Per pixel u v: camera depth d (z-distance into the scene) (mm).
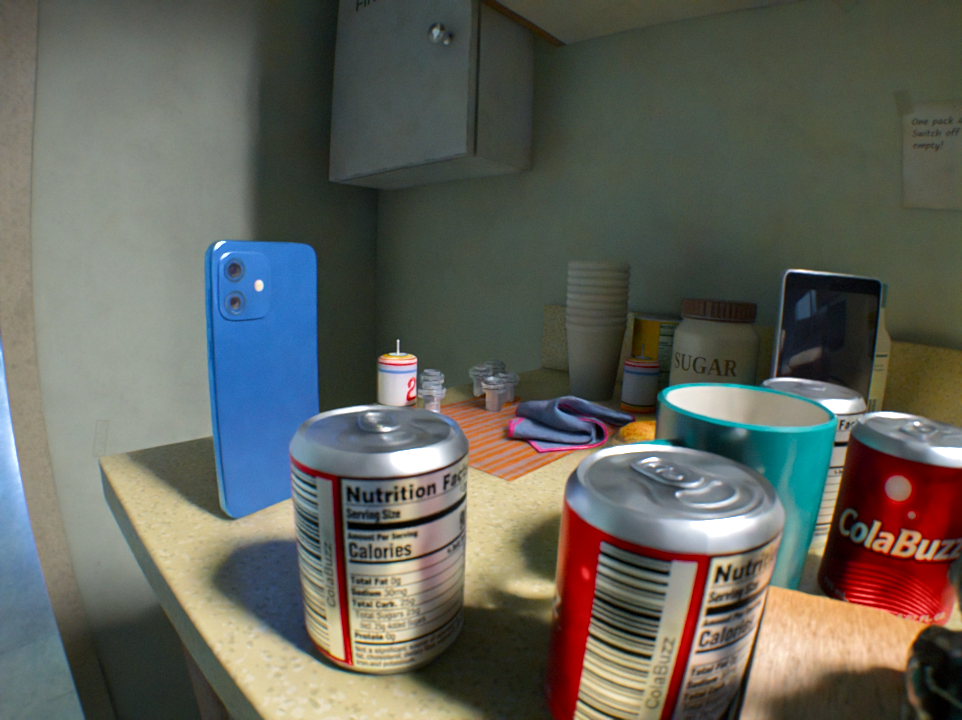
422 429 186
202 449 389
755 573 118
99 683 698
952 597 167
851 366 323
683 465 156
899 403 464
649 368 537
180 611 206
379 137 805
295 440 175
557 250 776
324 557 164
